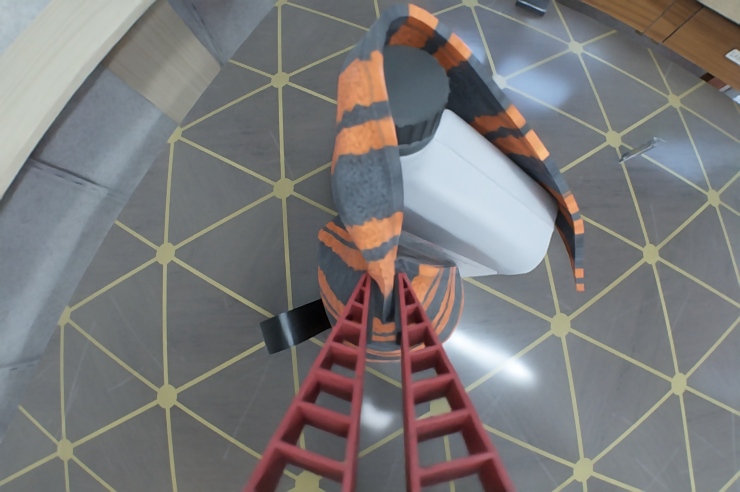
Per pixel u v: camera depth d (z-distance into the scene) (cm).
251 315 32.6
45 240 58.8
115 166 69.0
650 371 30.9
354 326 8.1
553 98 39.2
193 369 31.2
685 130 38.5
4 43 36.9
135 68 58.6
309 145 37.3
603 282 33.4
